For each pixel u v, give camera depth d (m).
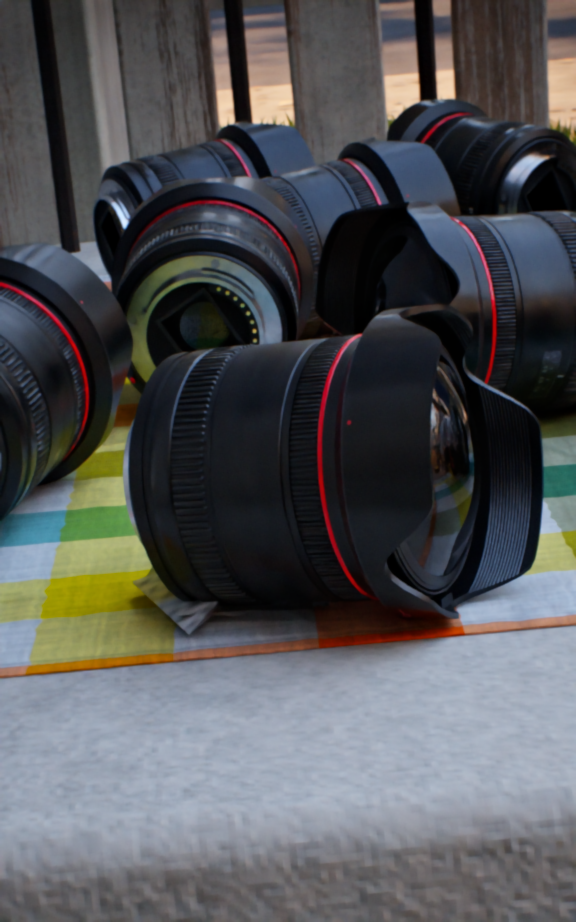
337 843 0.512
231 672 0.610
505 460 0.664
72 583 0.702
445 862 0.513
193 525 0.621
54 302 0.786
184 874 0.511
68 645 0.642
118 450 0.872
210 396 0.623
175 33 1.591
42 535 0.760
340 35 1.597
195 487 0.618
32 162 1.614
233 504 0.614
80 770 0.549
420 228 0.803
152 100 1.605
